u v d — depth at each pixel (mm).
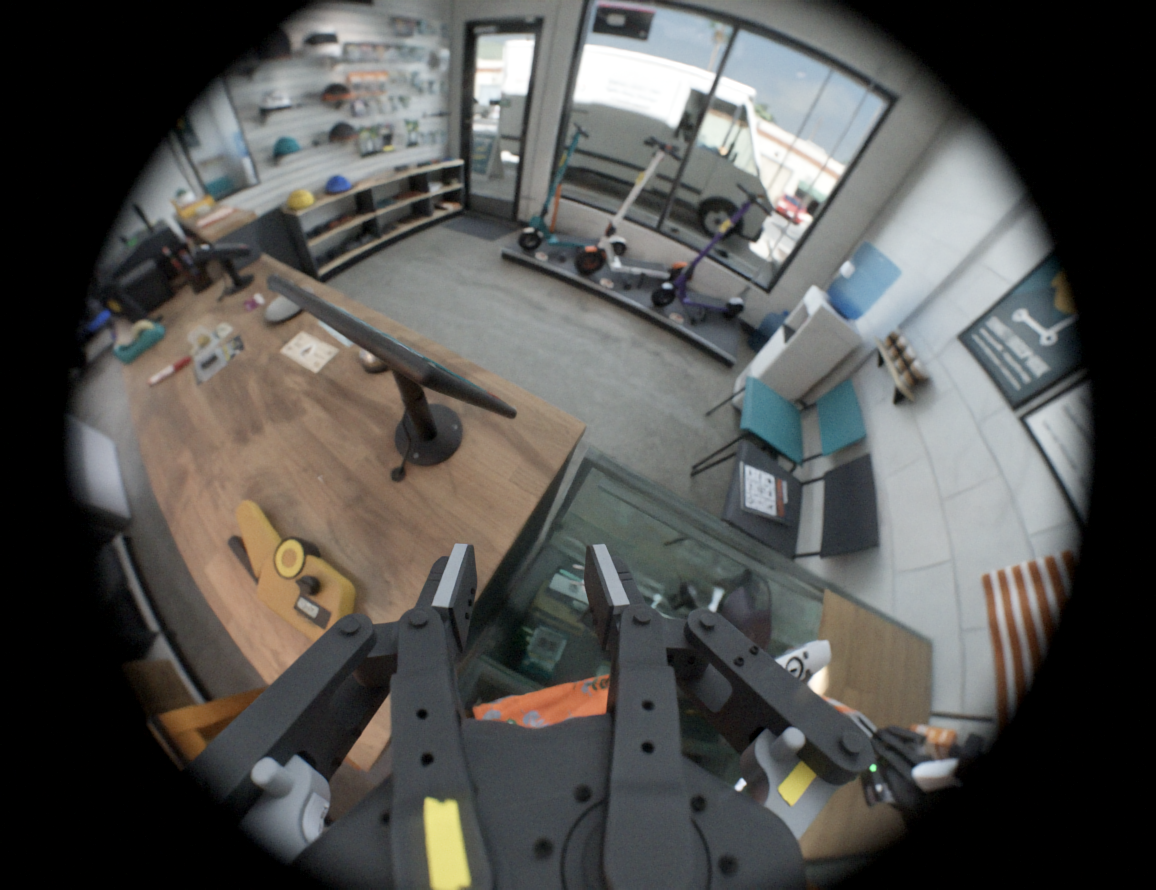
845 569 795
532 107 1699
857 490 846
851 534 774
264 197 1090
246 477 306
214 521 256
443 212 2569
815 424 1423
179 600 603
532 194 2447
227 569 236
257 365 402
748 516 1013
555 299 2159
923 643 346
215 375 363
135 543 587
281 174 1091
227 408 343
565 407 1650
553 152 2047
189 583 662
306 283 547
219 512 265
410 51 1095
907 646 340
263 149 866
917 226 823
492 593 483
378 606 289
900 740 142
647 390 1850
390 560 322
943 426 586
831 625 351
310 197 1296
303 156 1138
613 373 1862
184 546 218
